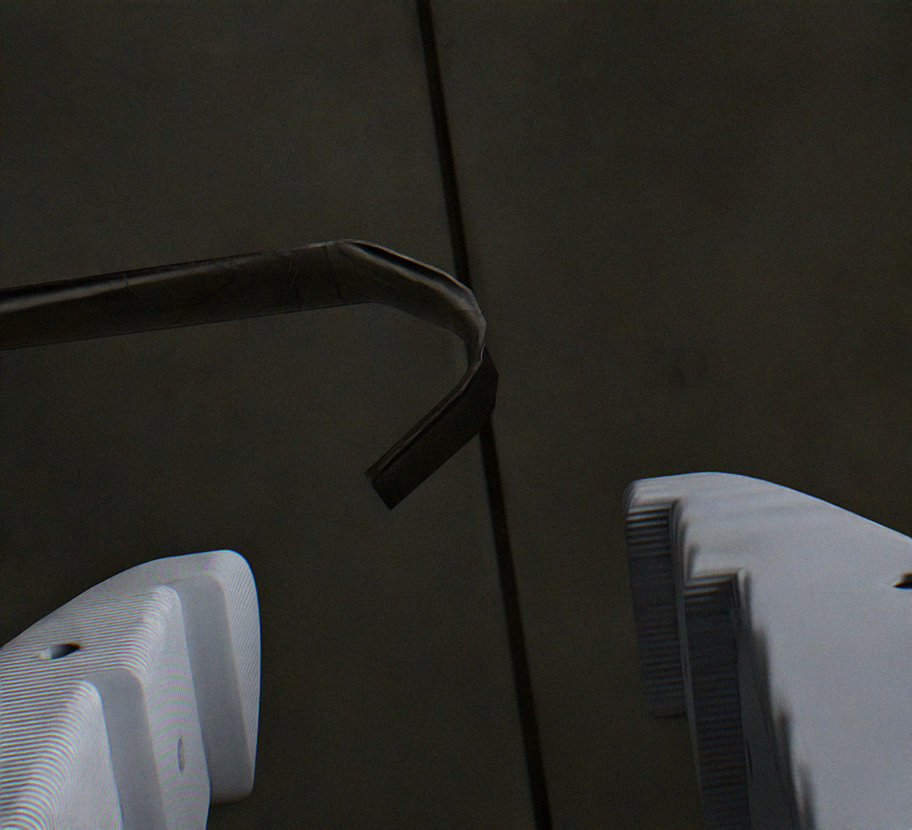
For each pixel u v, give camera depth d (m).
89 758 0.072
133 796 0.075
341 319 0.354
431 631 0.329
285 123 0.373
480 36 0.382
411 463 0.249
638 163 0.369
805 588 0.075
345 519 0.337
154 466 0.342
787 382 0.349
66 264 0.359
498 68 0.379
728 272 0.359
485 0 0.386
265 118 0.373
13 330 0.251
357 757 0.319
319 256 0.248
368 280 0.253
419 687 0.324
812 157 0.370
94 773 0.072
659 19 0.384
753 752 0.074
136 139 0.371
